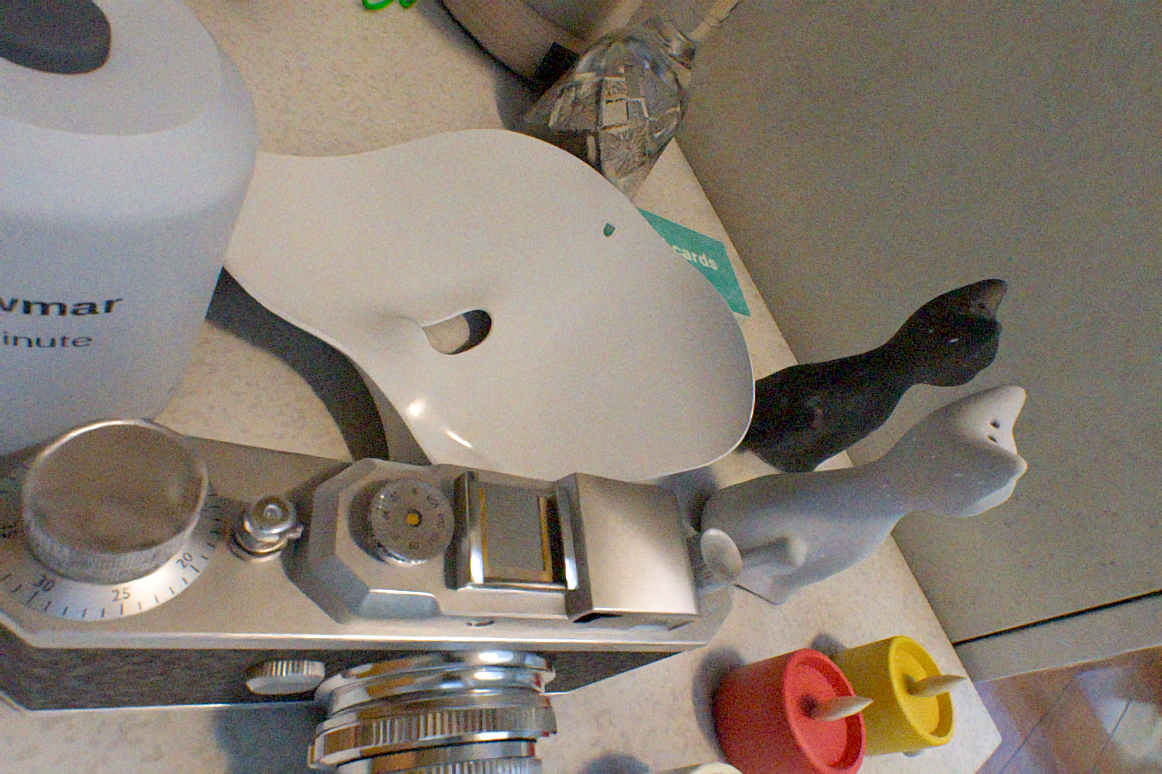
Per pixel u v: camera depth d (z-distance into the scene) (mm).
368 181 229
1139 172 261
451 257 237
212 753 134
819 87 359
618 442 221
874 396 267
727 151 404
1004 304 297
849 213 349
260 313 191
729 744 205
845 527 219
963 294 245
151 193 96
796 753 189
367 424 193
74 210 90
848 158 348
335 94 258
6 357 110
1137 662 2703
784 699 193
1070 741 2068
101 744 125
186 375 170
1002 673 306
